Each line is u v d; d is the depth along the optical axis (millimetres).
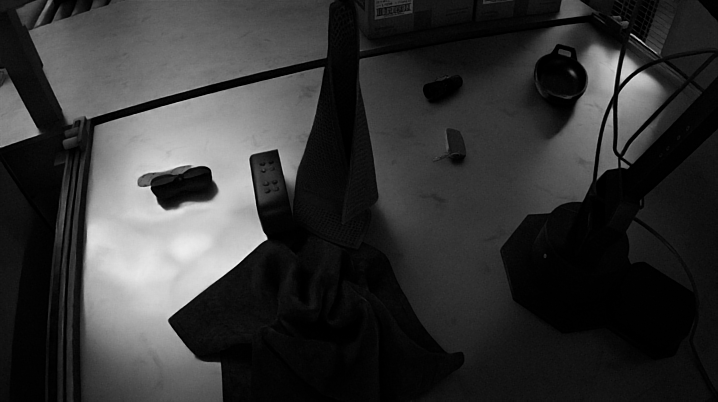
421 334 581
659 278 558
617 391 510
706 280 608
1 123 949
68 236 683
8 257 555
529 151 816
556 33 1128
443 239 689
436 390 533
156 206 752
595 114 890
